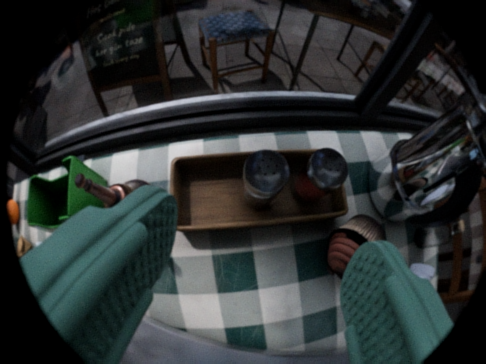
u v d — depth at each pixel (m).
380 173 0.223
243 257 0.222
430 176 0.145
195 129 0.514
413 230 0.243
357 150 0.274
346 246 0.182
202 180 0.240
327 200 0.243
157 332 0.167
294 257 0.225
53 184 0.181
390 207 0.214
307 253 0.228
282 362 0.166
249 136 0.267
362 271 0.058
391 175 0.200
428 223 0.135
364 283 0.054
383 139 0.286
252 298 0.208
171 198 0.060
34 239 0.182
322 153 0.176
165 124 0.483
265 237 0.230
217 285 0.210
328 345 0.189
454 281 0.333
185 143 0.258
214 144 0.260
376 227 0.187
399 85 0.380
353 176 0.261
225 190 0.238
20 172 0.726
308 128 0.565
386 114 0.556
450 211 0.105
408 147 0.179
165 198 0.055
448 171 0.120
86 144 0.452
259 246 0.227
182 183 0.236
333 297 0.212
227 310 0.201
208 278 0.212
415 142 0.167
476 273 0.244
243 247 0.225
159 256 0.055
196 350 0.165
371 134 0.286
